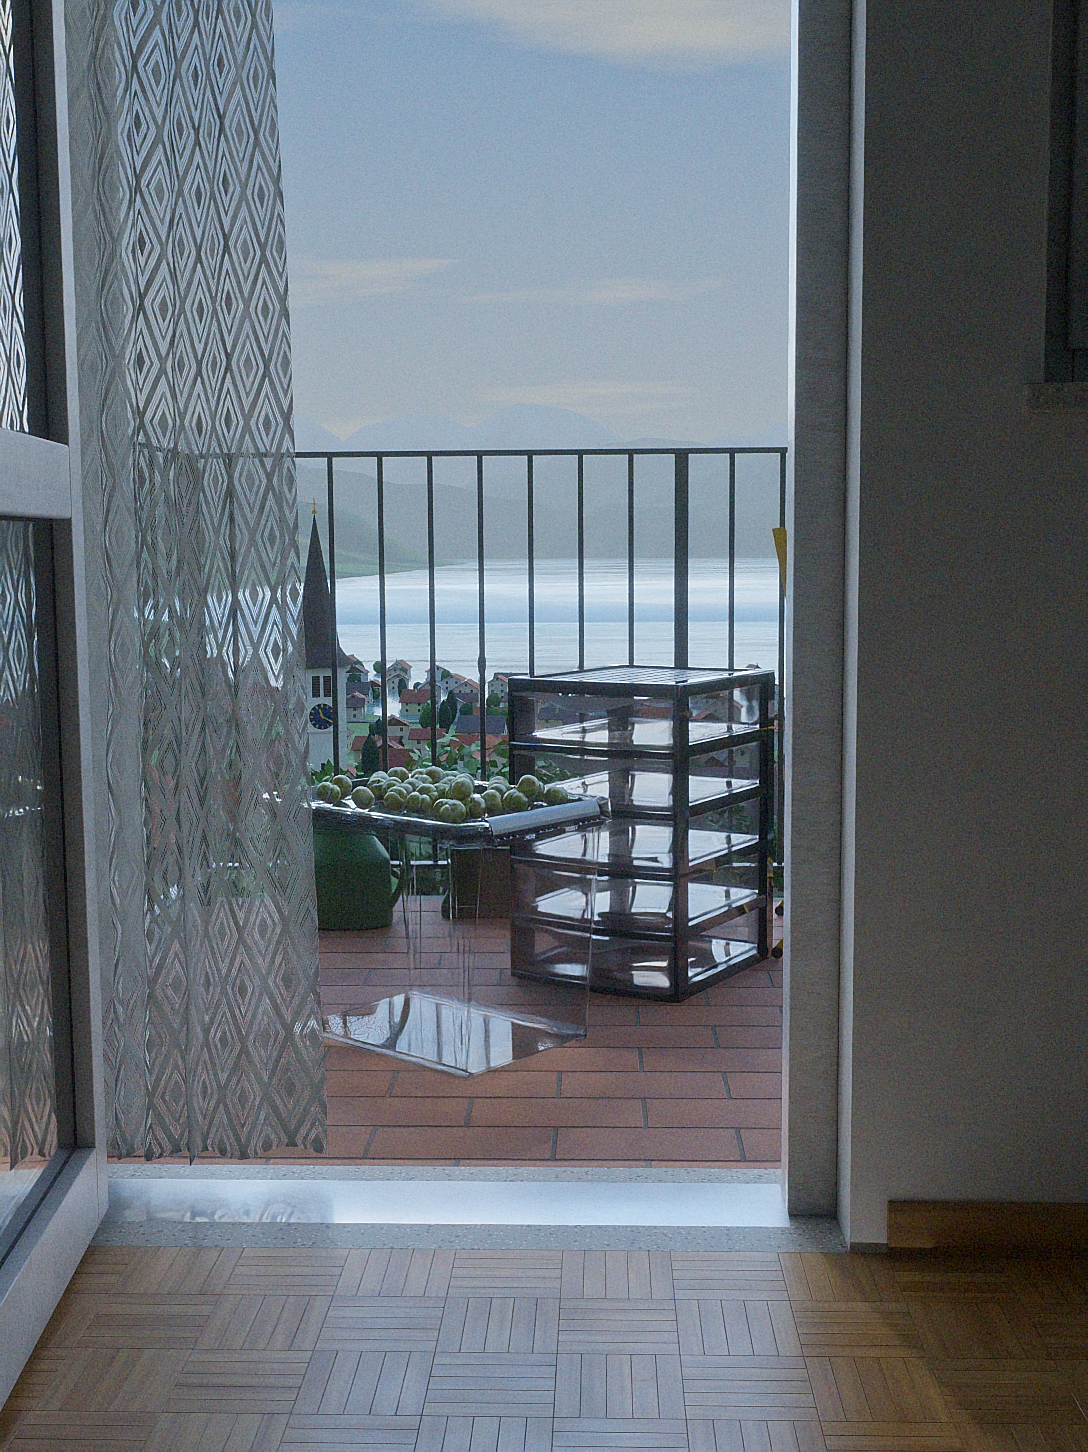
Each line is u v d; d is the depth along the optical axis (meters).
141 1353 1.623
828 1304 1.716
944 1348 1.620
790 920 1.906
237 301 1.957
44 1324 1.640
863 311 1.730
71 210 1.950
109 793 1.991
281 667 2.027
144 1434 1.474
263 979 2.040
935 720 1.774
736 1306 1.713
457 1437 1.465
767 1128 2.243
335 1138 2.213
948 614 1.761
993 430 1.738
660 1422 1.487
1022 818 1.781
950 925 1.797
